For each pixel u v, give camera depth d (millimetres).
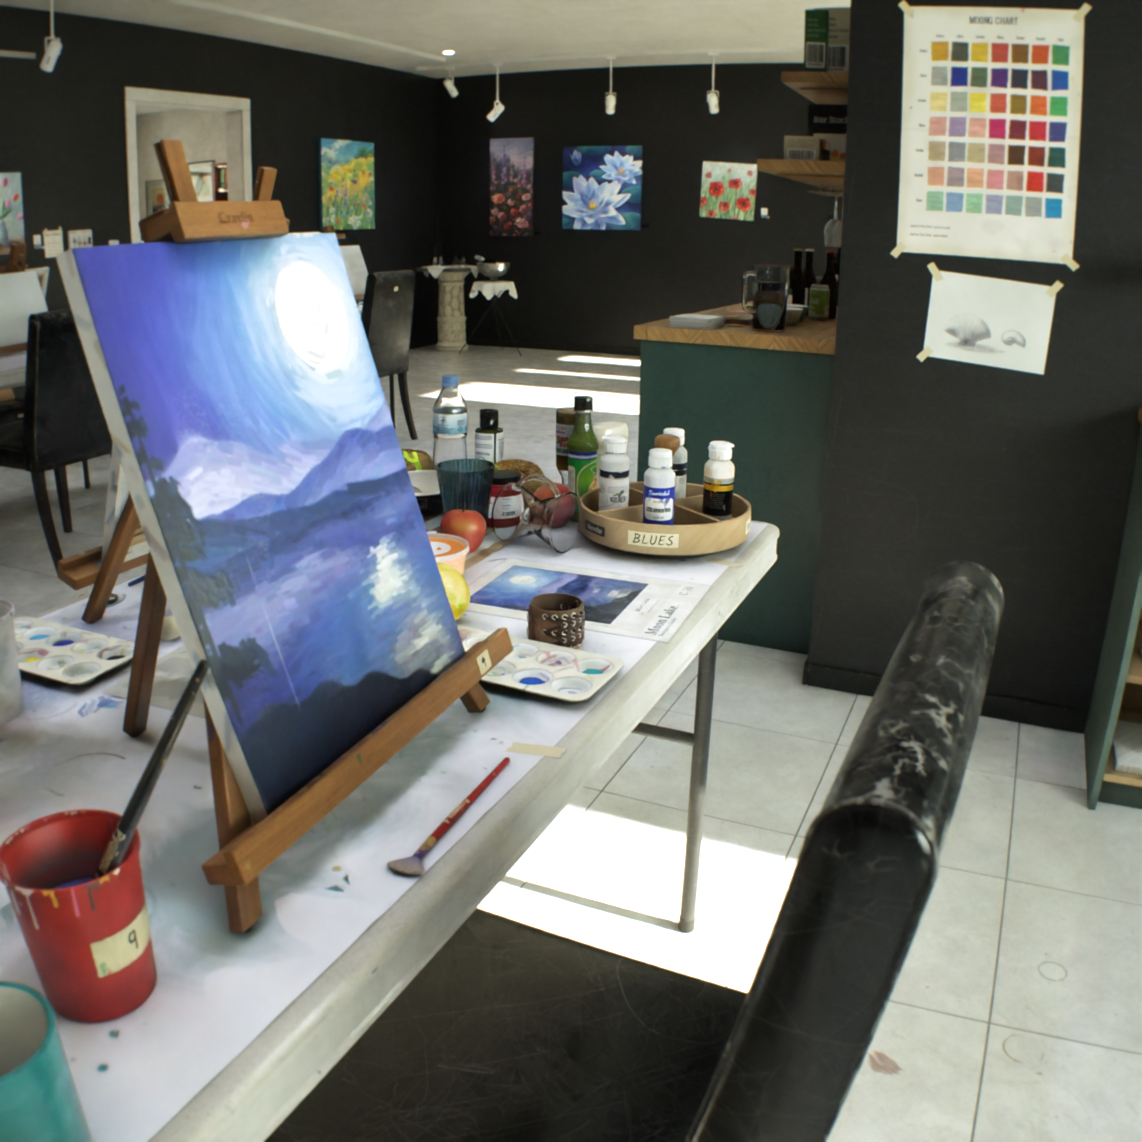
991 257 2279
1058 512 2391
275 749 705
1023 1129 1332
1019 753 2421
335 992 628
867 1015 461
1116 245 2148
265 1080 561
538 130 9353
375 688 821
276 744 706
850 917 451
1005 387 2359
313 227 8371
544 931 1089
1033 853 2012
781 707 2676
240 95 7266
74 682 1017
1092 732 2334
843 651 2742
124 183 6446
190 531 666
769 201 8685
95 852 625
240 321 742
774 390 2808
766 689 2780
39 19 5507
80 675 1058
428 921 731
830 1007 466
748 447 2890
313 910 704
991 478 2439
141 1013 594
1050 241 2210
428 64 8712
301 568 764
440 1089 865
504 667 1090
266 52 7413
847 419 2551
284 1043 582
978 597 689
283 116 7753
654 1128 821
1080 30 2028
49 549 3564
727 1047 506
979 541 2498
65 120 5883
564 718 998
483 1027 942
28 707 989
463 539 1407
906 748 480
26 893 537
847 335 2486
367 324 5289
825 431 2782
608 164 9143
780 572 2962
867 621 2688
